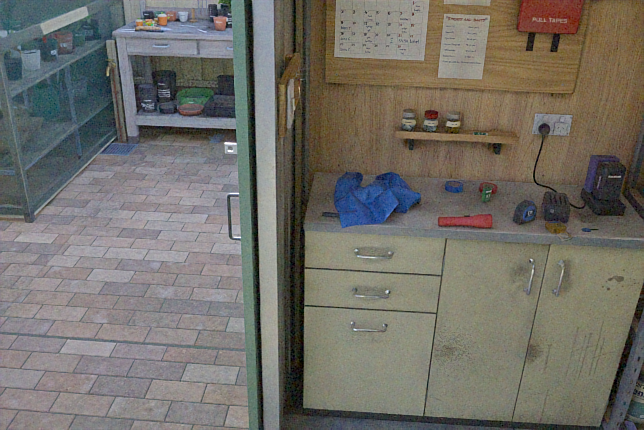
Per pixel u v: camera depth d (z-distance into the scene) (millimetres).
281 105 1624
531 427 2434
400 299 2128
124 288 3240
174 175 4523
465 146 2287
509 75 2125
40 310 3052
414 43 2099
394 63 2136
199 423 2433
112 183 4381
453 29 2070
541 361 2203
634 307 2077
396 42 2102
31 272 3349
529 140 2260
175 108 4992
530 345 2175
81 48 4722
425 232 1982
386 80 2164
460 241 2013
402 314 2155
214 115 4934
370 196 2126
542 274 2046
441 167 2330
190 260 3501
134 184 4371
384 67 2144
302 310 2682
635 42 2081
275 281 1807
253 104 1659
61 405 2495
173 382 2632
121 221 3885
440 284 2109
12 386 2582
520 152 2282
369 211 2039
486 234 1970
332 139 2312
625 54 2101
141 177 4480
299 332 2661
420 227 1981
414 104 2231
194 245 3646
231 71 5405
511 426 2439
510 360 2210
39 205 3915
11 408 2473
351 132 2295
